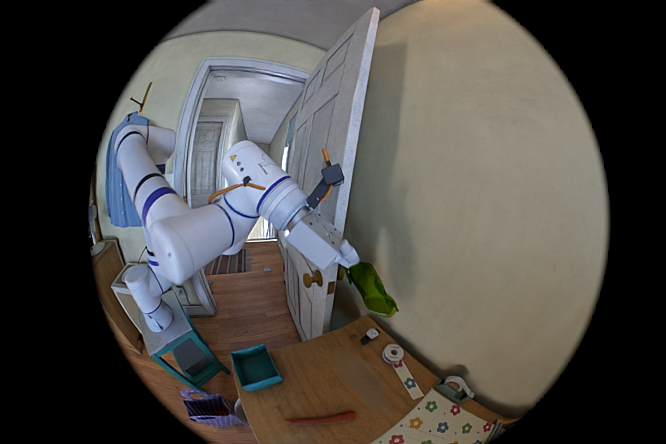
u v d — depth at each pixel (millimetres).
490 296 231
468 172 285
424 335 372
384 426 127
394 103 442
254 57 496
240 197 230
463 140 280
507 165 199
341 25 438
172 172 486
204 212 175
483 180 255
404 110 414
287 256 1065
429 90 321
